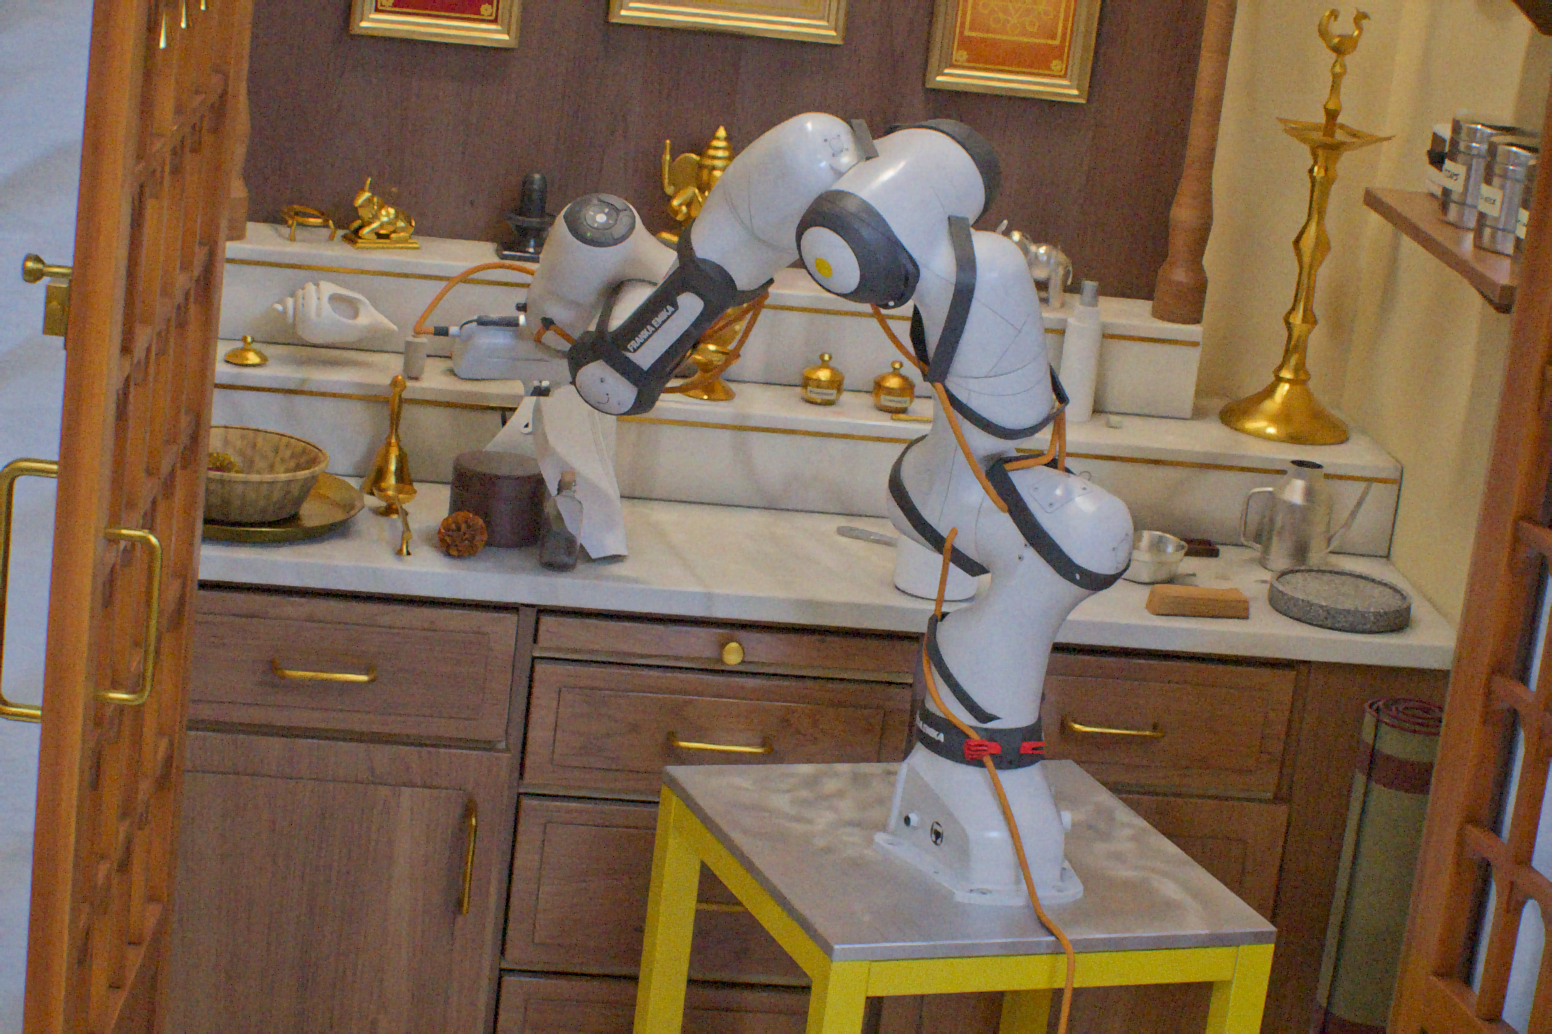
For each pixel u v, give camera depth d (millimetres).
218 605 3888
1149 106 4451
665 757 3997
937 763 3645
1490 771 3379
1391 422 4412
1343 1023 4074
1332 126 4357
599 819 4010
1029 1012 4041
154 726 3090
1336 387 4598
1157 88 4446
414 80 4326
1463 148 3860
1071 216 4476
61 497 2594
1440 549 4210
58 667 2627
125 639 2870
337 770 3956
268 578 3872
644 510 4198
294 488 3952
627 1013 4074
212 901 3974
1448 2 4312
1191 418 4447
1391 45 4485
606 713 3974
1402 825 4002
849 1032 3463
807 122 3513
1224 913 3623
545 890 4021
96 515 2599
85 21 3065
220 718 3922
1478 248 3775
